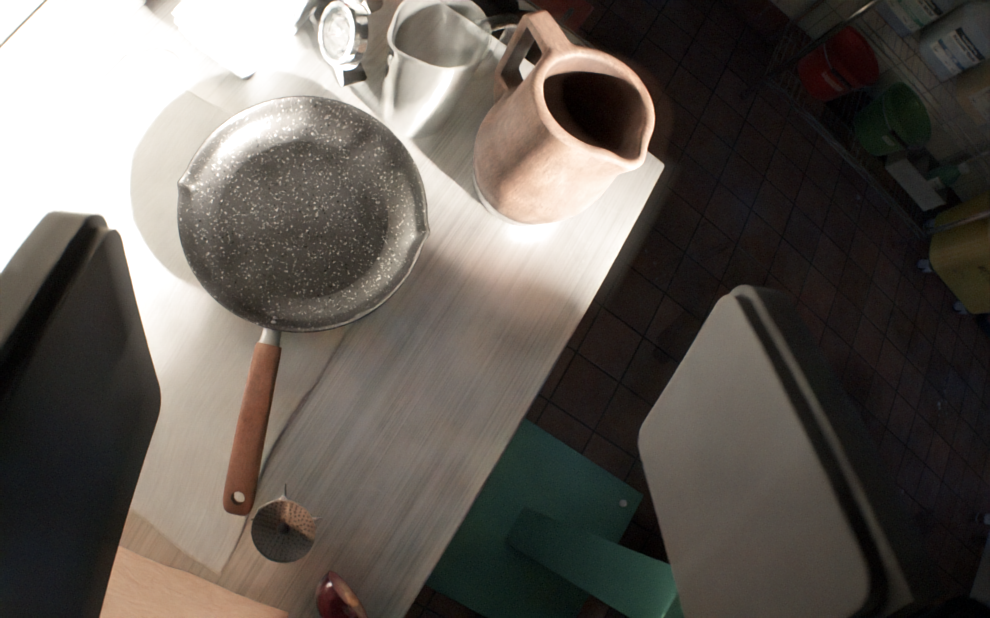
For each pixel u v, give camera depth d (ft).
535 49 3.443
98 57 1.659
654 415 0.259
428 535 1.714
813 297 6.016
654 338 5.341
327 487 1.659
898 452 6.082
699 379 0.225
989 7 4.398
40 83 1.493
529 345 1.904
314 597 1.590
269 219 1.717
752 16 6.372
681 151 5.812
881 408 6.091
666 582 2.618
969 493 6.428
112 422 0.180
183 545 1.511
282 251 1.712
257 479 1.511
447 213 1.903
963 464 6.457
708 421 0.215
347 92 1.879
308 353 1.707
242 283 1.654
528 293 1.933
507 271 1.926
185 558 1.508
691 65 6.087
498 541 4.587
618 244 2.060
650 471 0.256
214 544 1.537
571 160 1.451
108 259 0.169
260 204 1.716
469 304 1.872
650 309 5.380
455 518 1.745
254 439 1.516
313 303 1.705
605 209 2.069
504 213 1.839
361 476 1.691
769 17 6.241
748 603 0.173
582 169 1.482
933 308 6.686
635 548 4.949
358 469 1.693
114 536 0.181
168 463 1.541
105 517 0.174
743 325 0.200
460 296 1.868
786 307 0.202
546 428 4.910
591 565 3.287
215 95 1.753
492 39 2.068
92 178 1.601
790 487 0.164
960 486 6.382
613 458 5.032
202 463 1.569
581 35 5.728
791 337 0.189
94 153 1.613
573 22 4.058
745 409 0.193
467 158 1.955
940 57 4.544
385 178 1.831
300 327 1.610
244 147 1.714
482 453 1.802
